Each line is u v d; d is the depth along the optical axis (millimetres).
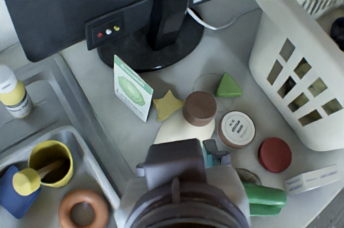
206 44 630
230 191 151
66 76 541
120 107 540
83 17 427
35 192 427
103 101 538
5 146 475
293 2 379
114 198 437
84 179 476
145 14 506
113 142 510
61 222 425
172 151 163
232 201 147
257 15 695
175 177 152
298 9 375
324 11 710
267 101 600
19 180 357
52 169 426
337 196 1533
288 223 505
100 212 440
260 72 571
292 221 508
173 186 141
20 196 419
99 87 548
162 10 470
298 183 491
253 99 595
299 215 515
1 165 423
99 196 452
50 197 454
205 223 125
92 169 461
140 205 144
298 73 604
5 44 531
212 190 146
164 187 149
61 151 457
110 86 553
